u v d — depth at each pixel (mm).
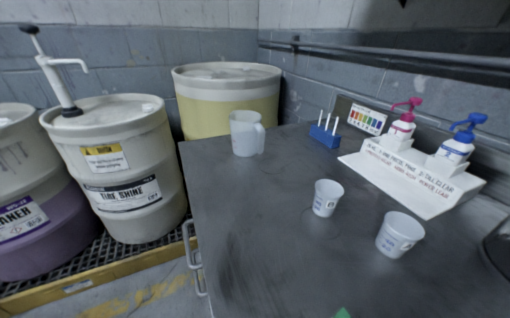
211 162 538
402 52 526
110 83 1175
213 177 483
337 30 760
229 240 338
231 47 1331
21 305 942
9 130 741
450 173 408
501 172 420
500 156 416
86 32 1025
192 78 839
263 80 878
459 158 396
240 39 1327
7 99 1039
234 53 1358
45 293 953
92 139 756
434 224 374
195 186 454
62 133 735
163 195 1058
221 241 336
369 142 553
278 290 274
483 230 365
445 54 449
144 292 1057
